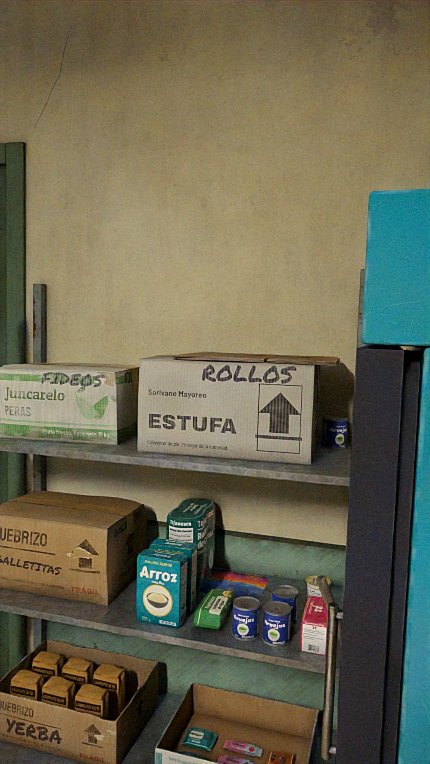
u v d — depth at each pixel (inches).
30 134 73.87
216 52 66.16
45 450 57.12
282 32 63.88
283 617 53.46
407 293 21.63
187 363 54.76
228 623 57.66
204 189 67.92
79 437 59.90
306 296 65.56
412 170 61.25
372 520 22.72
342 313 64.58
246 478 69.45
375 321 22.04
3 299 77.10
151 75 68.61
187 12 66.73
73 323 74.39
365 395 22.39
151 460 53.90
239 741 65.19
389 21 60.67
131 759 63.03
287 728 67.53
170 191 69.14
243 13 64.92
